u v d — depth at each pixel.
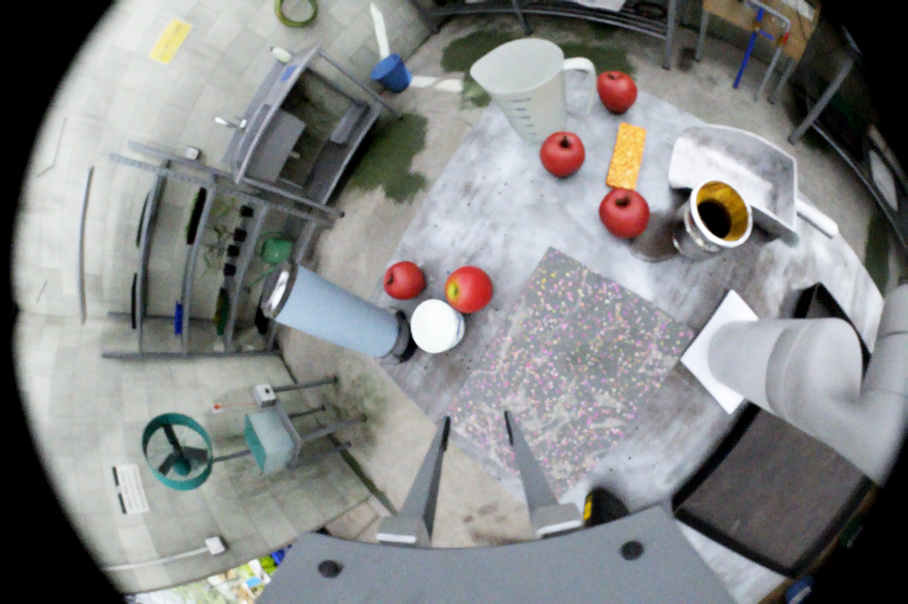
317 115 1.641
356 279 1.734
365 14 1.262
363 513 1.601
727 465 0.215
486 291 0.368
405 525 0.067
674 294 0.292
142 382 0.862
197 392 1.229
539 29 1.285
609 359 0.320
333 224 1.913
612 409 0.310
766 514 0.145
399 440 1.479
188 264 1.263
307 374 1.947
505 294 0.398
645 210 0.267
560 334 0.353
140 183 0.772
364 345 0.370
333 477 1.497
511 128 0.415
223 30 0.636
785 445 0.165
